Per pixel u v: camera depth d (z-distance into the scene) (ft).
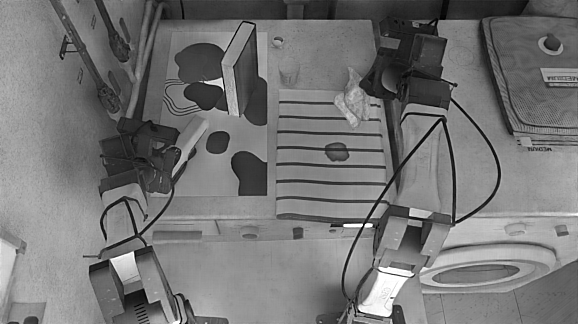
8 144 2.253
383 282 2.623
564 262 5.194
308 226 3.946
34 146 2.499
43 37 2.604
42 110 2.588
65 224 2.866
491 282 5.444
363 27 4.762
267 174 3.922
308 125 4.159
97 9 3.412
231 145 4.045
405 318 3.427
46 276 2.622
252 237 3.954
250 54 3.853
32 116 2.480
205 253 3.631
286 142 4.069
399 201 2.243
